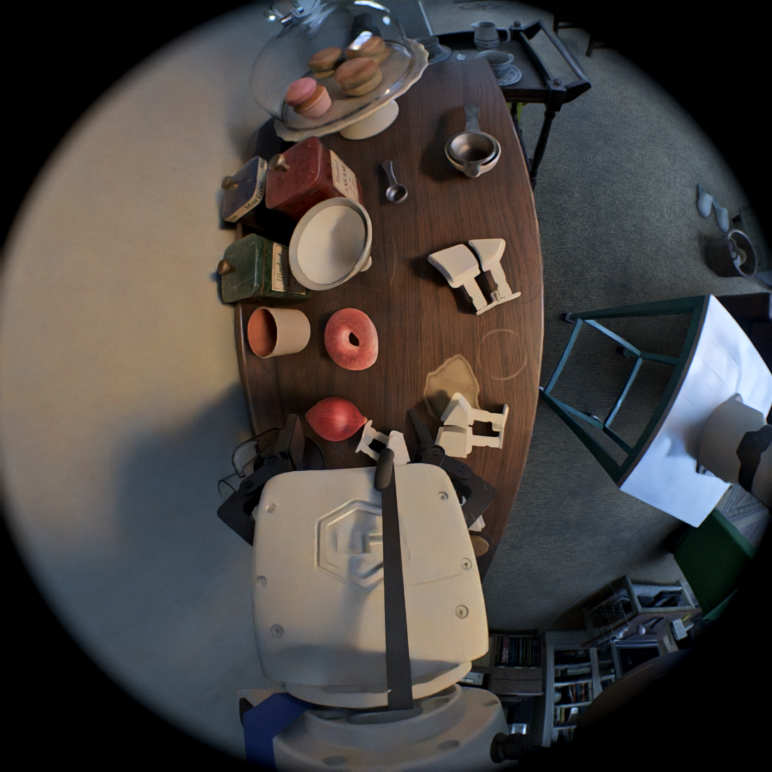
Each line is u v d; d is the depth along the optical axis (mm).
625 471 265
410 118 220
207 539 288
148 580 158
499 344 271
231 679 188
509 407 282
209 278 297
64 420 103
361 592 60
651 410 745
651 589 650
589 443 414
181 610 186
